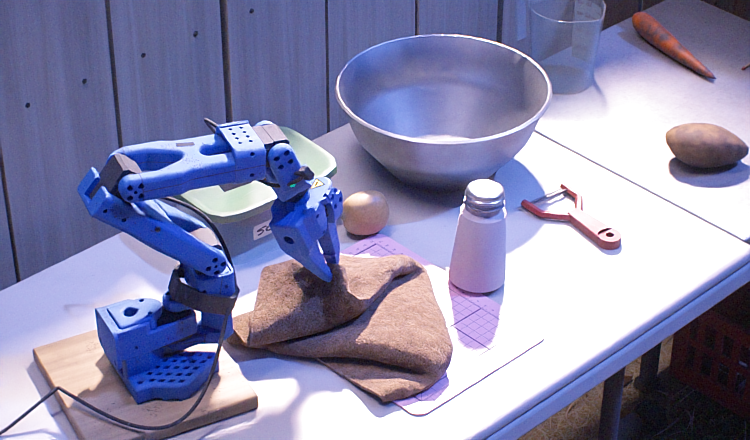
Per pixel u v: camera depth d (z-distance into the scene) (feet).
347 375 5.193
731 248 5.777
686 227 5.881
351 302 5.218
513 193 6.057
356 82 6.206
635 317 5.462
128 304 5.050
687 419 8.777
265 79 6.359
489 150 5.807
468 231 5.446
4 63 5.468
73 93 5.729
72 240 6.012
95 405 5.029
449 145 5.722
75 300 5.537
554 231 5.862
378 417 5.064
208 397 5.063
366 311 5.306
